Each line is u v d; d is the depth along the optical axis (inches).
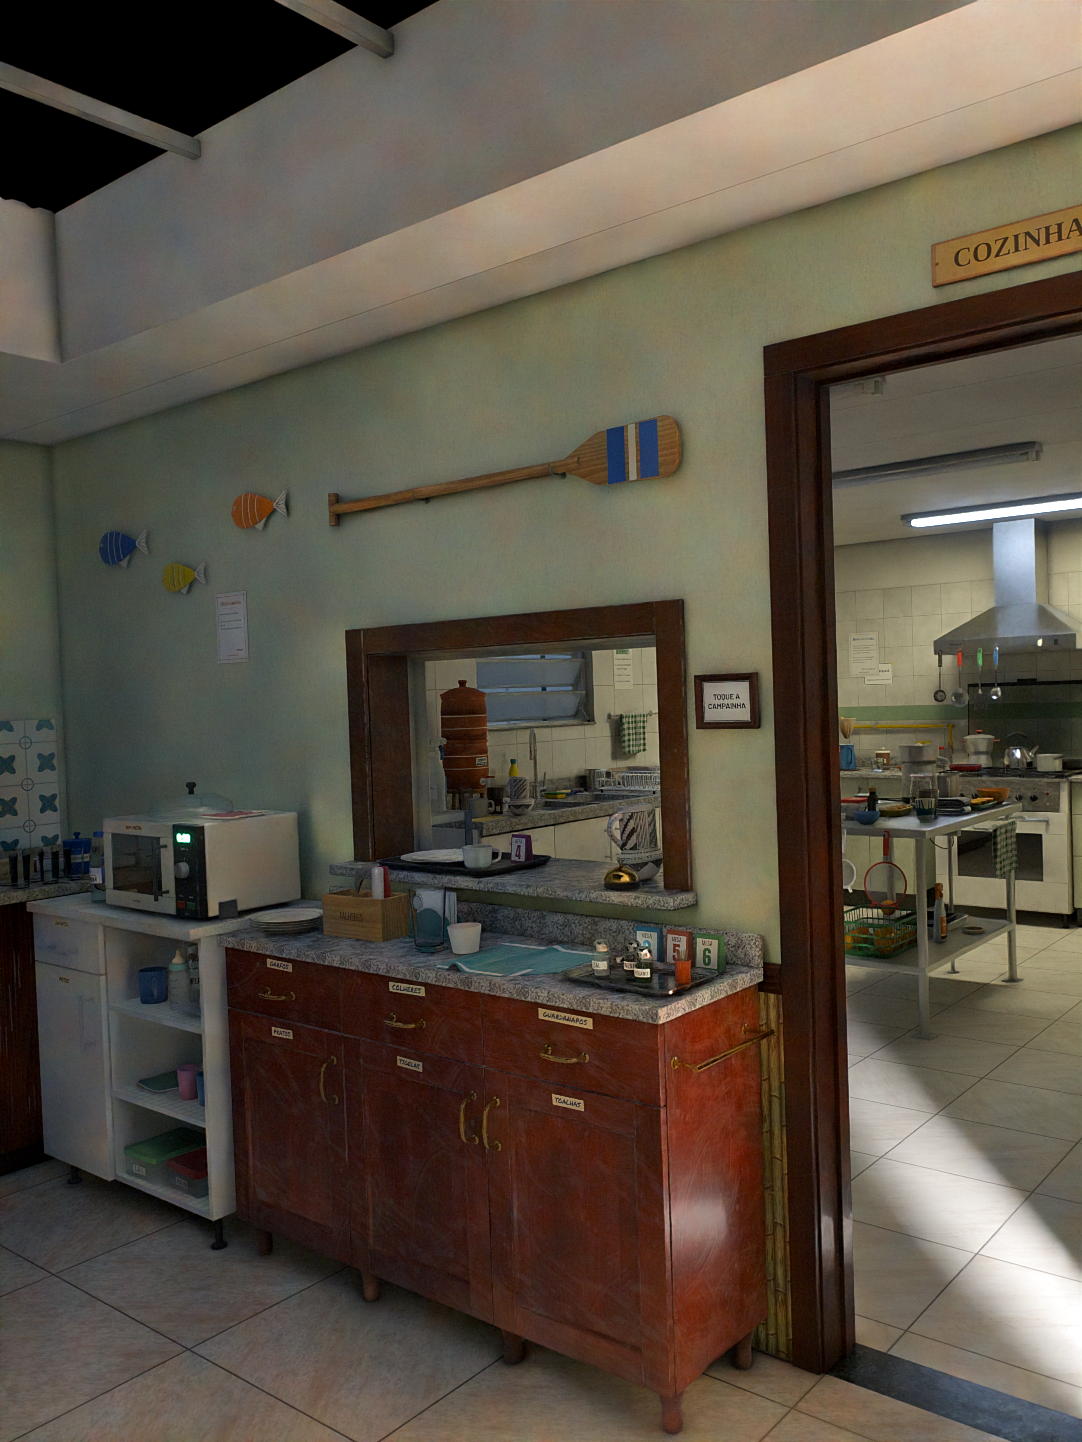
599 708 272.43
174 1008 131.63
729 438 100.69
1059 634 272.43
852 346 92.72
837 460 202.95
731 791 102.10
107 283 124.37
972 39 71.06
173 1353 105.50
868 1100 163.43
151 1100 130.83
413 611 125.63
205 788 150.71
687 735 104.39
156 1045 139.01
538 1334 97.44
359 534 130.41
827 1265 99.34
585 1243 93.91
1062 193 83.09
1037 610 282.54
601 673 273.14
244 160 109.12
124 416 155.33
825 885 99.64
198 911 124.09
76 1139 138.71
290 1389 99.33
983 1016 202.25
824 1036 99.26
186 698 152.46
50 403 147.49
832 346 93.77
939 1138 148.96
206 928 122.73
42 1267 122.71
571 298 110.60
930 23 69.17
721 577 101.79
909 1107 160.19
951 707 308.97
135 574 158.60
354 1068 110.48
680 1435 91.40
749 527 99.86
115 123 106.29
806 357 95.22
